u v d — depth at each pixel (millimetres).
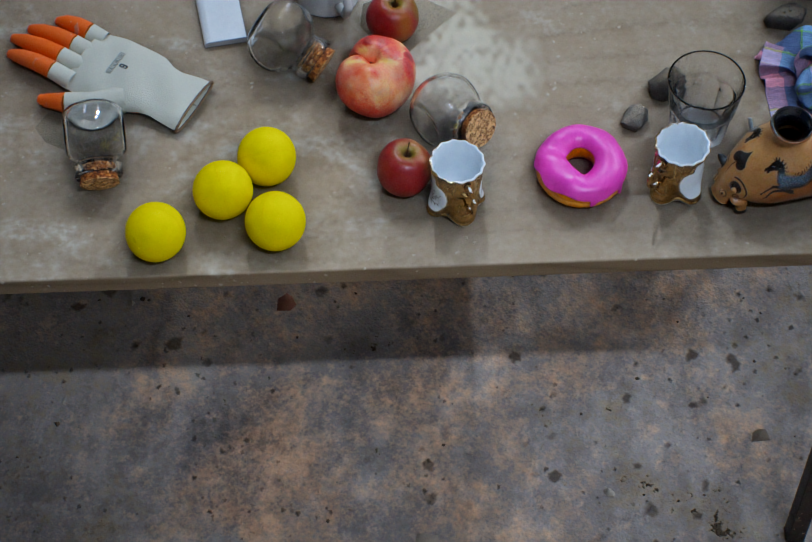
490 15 2367
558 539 2809
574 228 2191
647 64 2324
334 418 2920
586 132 2218
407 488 2854
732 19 2364
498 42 2343
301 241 2180
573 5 2376
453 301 3037
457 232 2187
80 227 2190
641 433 2906
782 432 2908
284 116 2279
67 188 2220
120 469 2871
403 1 2304
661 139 2180
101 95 2262
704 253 2172
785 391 2947
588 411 2927
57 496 2846
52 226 2191
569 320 3018
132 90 2268
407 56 2240
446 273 2173
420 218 2198
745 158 2160
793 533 2780
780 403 2936
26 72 2316
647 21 2362
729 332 3006
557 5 2376
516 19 2363
